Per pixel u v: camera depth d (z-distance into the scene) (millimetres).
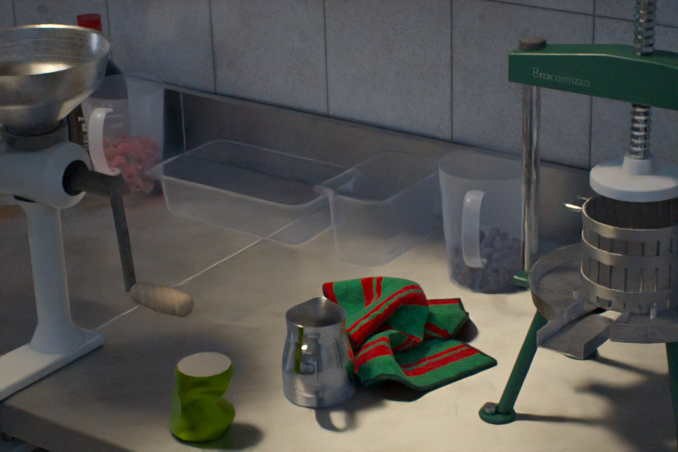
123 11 2470
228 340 1898
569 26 2029
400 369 1757
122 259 1756
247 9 2325
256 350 1873
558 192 2098
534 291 1645
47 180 1745
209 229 2202
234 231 2193
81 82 1704
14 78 1666
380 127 2255
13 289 2047
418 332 1844
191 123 2439
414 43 2175
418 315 1850
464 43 2128
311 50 2282
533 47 1631
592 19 2007
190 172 2401
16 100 1683
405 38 2181
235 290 2023
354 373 1769
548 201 2111
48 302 1839
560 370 1805
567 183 2085
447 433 1688
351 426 1708
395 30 2186
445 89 2170
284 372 1753
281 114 2329
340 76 2267
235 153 2406
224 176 2382
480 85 2136
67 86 1693
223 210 2262
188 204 2287
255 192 2320
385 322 1856
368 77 2239
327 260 2096
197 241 2166
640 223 1692
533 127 1666
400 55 2195
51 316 1845
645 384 1770
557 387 1770
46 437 1755
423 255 2101
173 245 2157
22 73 1822
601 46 1607
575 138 2078
